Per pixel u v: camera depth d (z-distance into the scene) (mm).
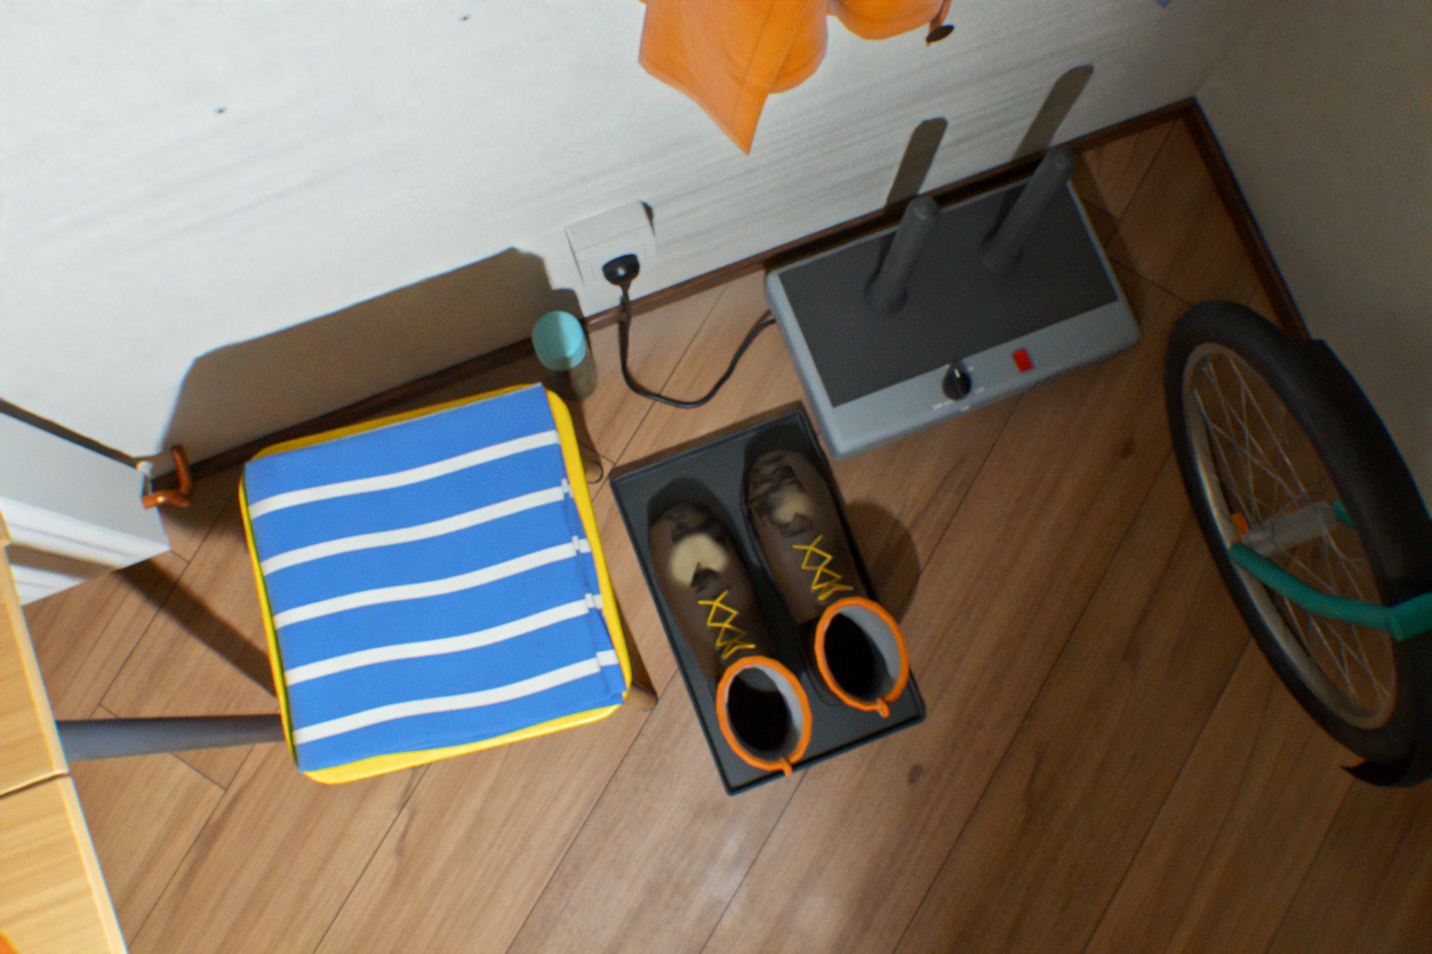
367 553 1108
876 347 1531
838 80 1191
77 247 957
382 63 881
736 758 1520
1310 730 1525
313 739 1066
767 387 1602
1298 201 1494
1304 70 1389
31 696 790
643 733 1529
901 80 1245
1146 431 1591
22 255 936
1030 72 1348
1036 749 1523
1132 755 1521
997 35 1224
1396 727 1166
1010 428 1592
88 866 775
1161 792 1513
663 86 1073
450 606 1100
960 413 1552
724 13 642
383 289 1263
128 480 1363
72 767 1523
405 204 1103
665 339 1614
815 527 1480
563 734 1529
